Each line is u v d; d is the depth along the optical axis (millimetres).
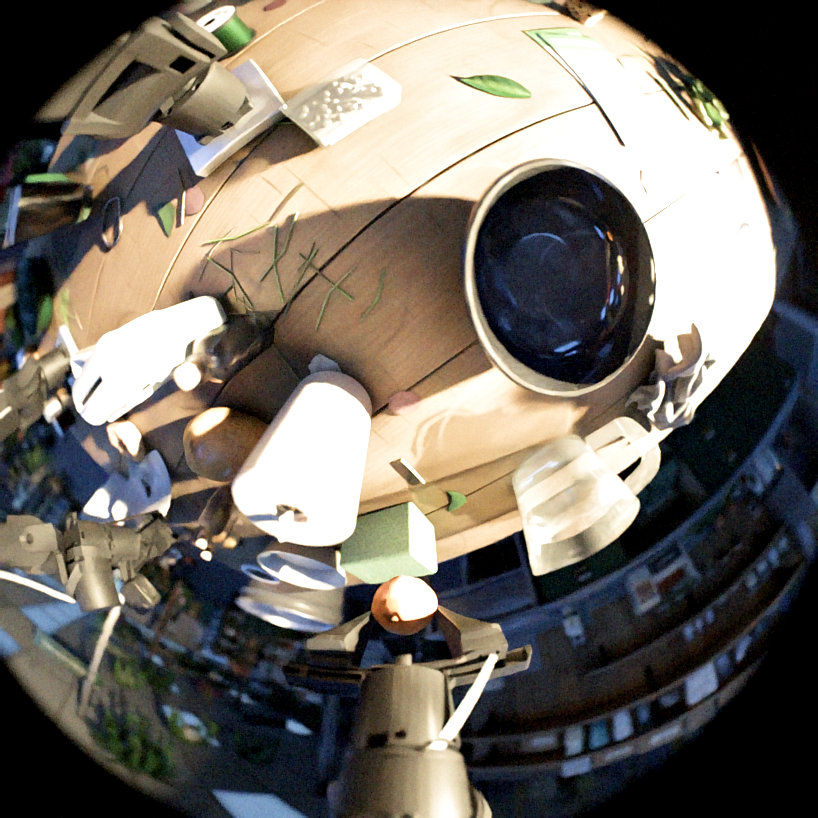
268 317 202
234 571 3055
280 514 142
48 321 171
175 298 189
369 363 222
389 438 265
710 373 177
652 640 458
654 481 837
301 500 126
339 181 141
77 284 160
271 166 130
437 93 90
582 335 174
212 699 2023
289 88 85
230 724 1341
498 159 121
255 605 1078
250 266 178
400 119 109
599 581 732
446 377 225
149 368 115
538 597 1011
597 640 753
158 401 259
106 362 88
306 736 1759
